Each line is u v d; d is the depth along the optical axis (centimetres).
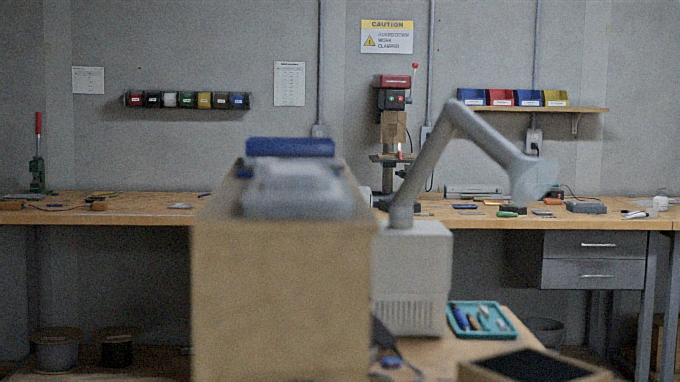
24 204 316.8
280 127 373.2
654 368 357.9
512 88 376.5
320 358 111.0
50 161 369.6
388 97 335.6
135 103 360.8
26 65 363.2
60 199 344.2
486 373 127.6
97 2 361.0
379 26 368.7
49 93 365.4
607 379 128.2
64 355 343.0
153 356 364.9
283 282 109.2
